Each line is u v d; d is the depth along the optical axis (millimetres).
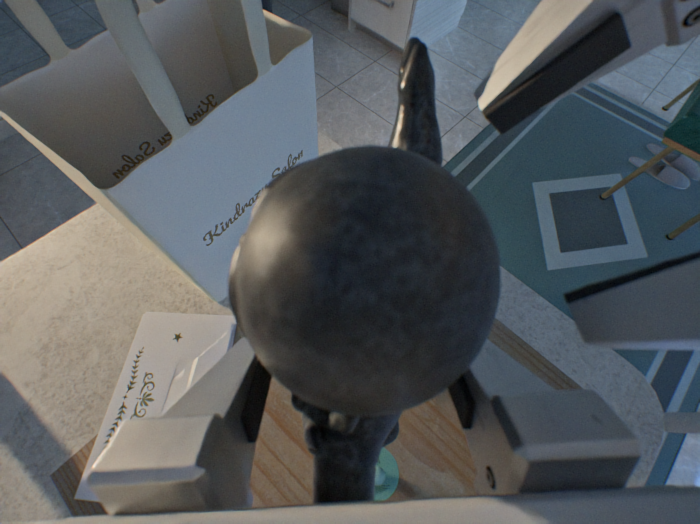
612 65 68
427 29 1738
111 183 343
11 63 1703
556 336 391
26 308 388
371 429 73
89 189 271
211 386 72
